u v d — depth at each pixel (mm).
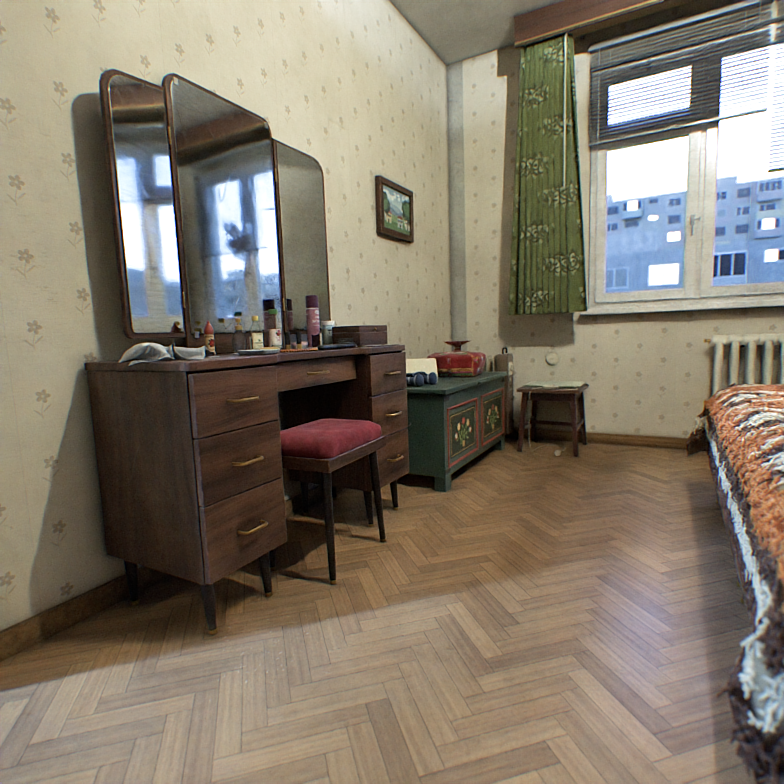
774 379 2807
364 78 2587
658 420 3117
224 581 1596
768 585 727
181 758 925
